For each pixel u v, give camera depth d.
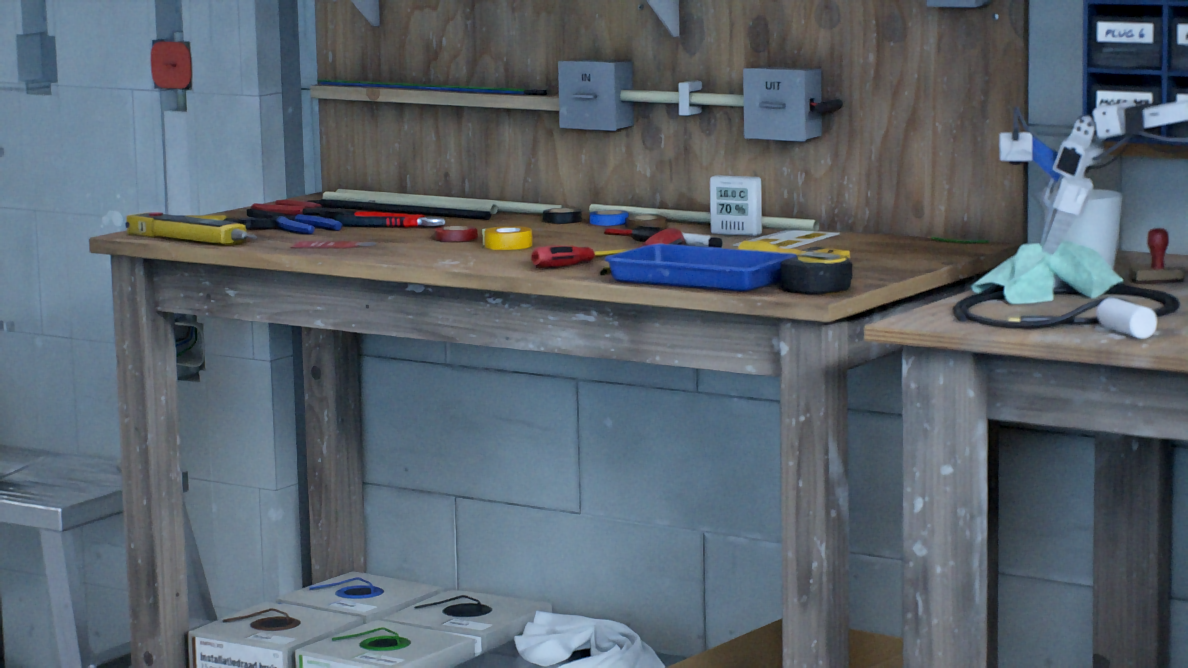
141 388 4.074
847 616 3.559
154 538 4.107
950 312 3.347
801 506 3.506
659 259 3.688
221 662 4.126
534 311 3.704
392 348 4.462
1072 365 3.220
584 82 4.107
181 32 4.505
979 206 3.852
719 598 4.203
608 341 3.648
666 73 4.088
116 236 4.059
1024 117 3.800
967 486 3.273
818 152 3.973
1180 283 3.502
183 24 4.457
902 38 3.875
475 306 3.755
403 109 4.354
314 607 4.270
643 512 4.252
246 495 4.541
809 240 3.881
